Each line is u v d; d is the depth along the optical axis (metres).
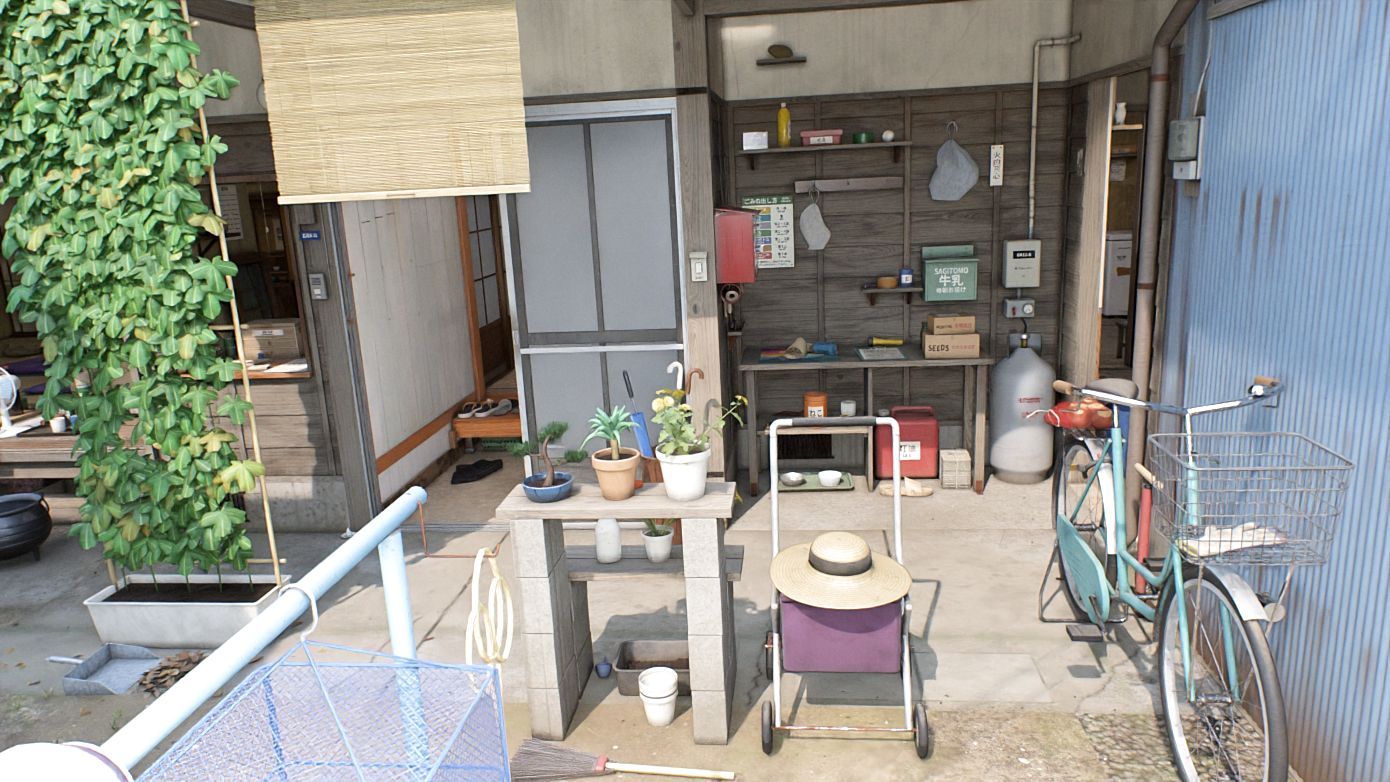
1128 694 2.908
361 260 4.550
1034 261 4.731
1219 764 2.558
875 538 4.211
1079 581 3.097
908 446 4.918
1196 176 3.053
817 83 4.747
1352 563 2.224
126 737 0.807
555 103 4.023
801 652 2.693
